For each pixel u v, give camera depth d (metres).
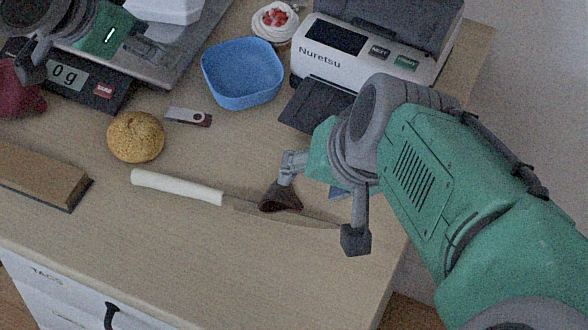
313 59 0.989
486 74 1.229
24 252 0.919
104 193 0.959
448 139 0.501
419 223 0.491
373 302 0.889
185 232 0.932
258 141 1.012
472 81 1.085
